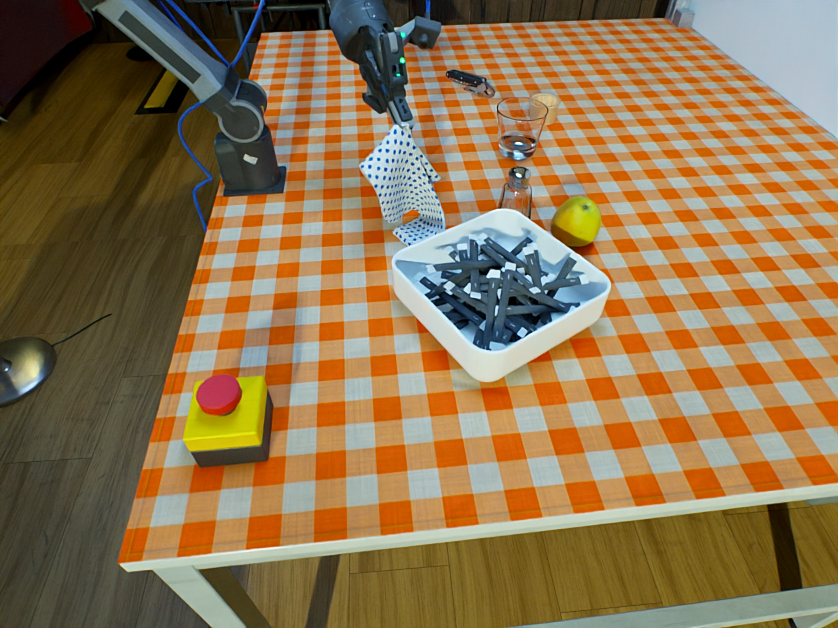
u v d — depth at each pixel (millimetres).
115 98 2954
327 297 701
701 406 583
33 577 1220
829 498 1309
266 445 533
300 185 884
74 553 1258
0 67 2650
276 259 754
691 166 926
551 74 1195
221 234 794
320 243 779
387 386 602
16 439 1470
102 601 1186
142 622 1157
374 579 1220
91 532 1293
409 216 824
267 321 671
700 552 1260
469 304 652
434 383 605
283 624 1156
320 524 493
